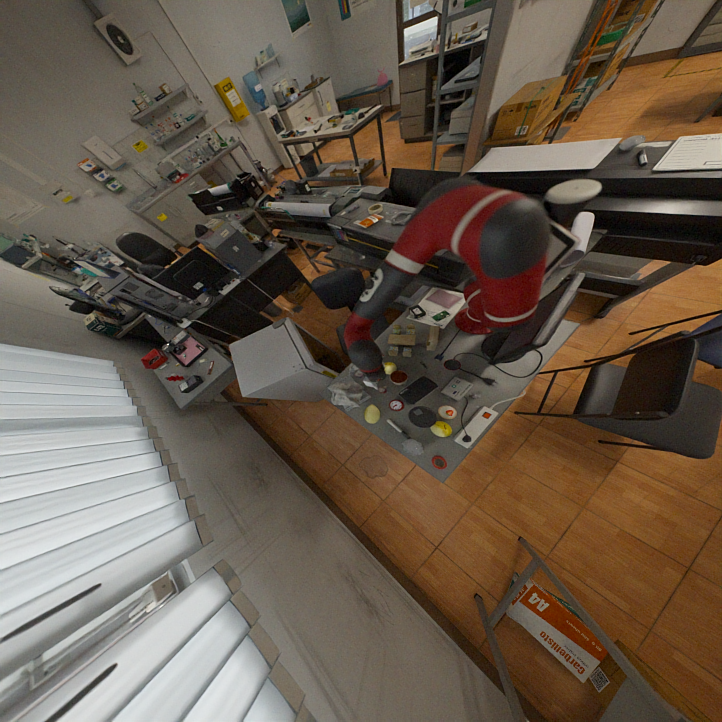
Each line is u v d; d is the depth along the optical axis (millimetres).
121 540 603
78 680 393
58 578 486
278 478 1316
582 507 1057
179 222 3622
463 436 717
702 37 2282
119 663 427
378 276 445
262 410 1883
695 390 811
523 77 1856
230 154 3891
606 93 2534
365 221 1144
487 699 786
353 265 1420
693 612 842
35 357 1068
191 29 2844
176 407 1429
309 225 1758
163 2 2603
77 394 1012
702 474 995
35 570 474
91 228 3351
